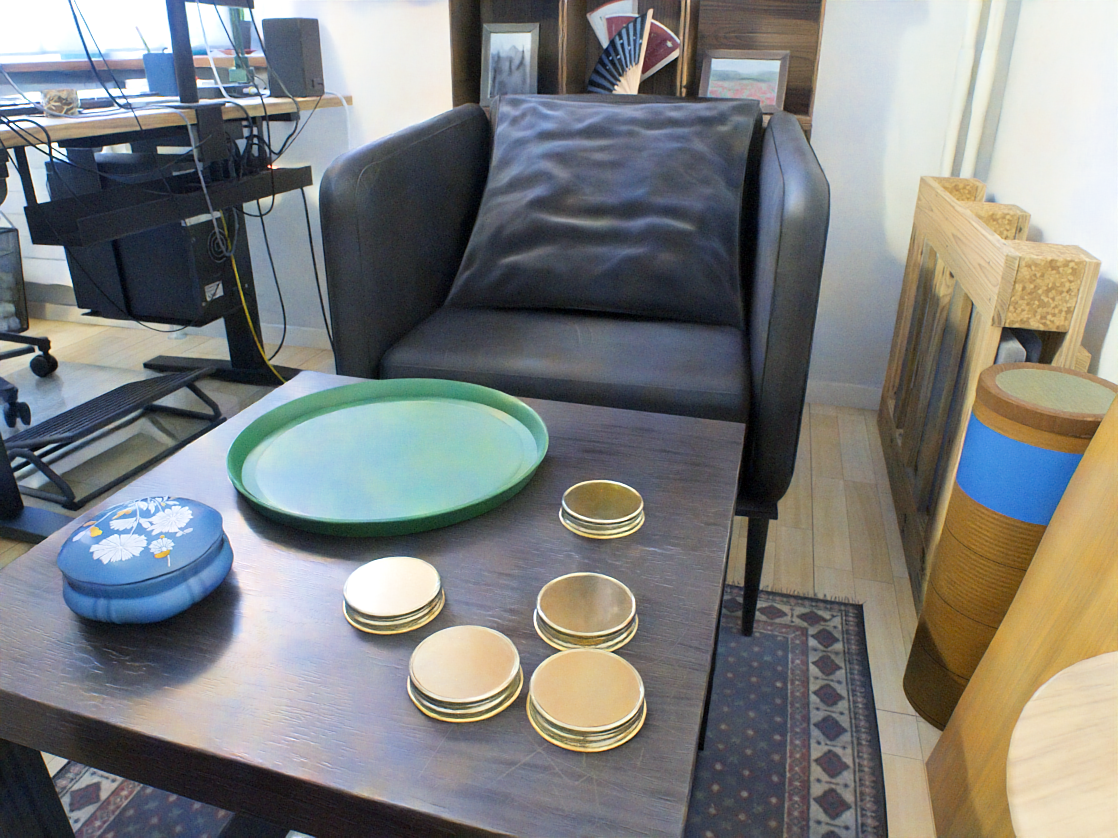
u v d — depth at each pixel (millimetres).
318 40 1772
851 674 1138
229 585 590
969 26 1593
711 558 628
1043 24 1430
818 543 1458
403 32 1968
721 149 1386
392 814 421
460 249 1483
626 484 736
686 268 1247
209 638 535
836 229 1880
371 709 479
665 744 456
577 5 1734
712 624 555
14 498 1438
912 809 931
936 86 1699
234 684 496
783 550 1437
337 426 836
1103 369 1027
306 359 2323
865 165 1805
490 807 416
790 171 983
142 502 582
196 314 1839
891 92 1729
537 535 657
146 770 473
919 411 1468
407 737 459
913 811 928
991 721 831
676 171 1335
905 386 1638
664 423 859
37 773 598
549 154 1394
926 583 1225
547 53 1875
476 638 517
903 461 1545
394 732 463
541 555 631
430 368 1118
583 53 1831
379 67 2021
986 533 922
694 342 1172
